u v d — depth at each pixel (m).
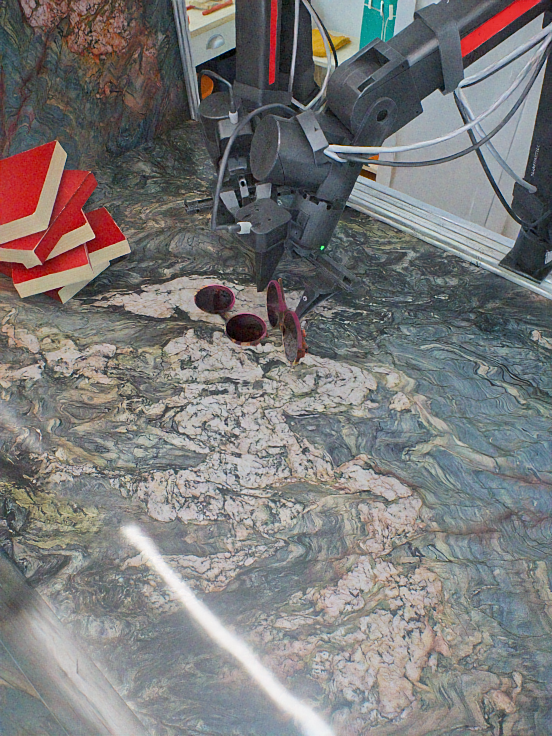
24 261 0.721
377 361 0.723
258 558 0.561
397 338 0.748
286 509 0.594
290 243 0.583
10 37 0.825
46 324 0.793
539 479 0.604
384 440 0.645
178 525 0.587
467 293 0.799
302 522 0.584
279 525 0.583
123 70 1.000
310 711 0.472
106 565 0.562
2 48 0.824
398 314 0.777
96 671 0.480
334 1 2.184
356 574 0.546
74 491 0.618
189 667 0.498
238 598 0.536
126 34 0.967
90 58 0.940
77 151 1.015
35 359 0.750
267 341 0.754
